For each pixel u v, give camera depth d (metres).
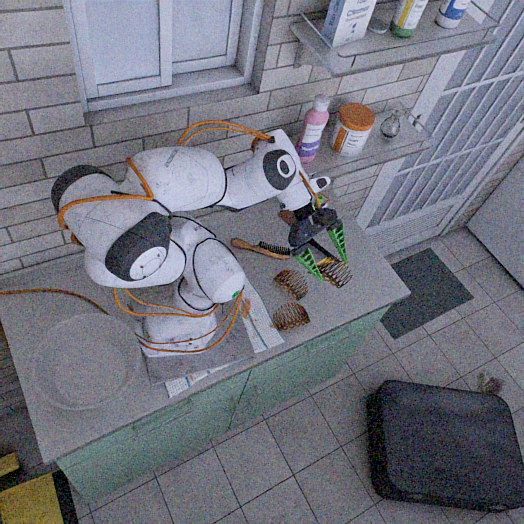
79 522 1.796
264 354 1.359
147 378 1.262
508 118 2.125
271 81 1.231
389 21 1.201
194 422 1.598
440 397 2.149
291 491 1.980
